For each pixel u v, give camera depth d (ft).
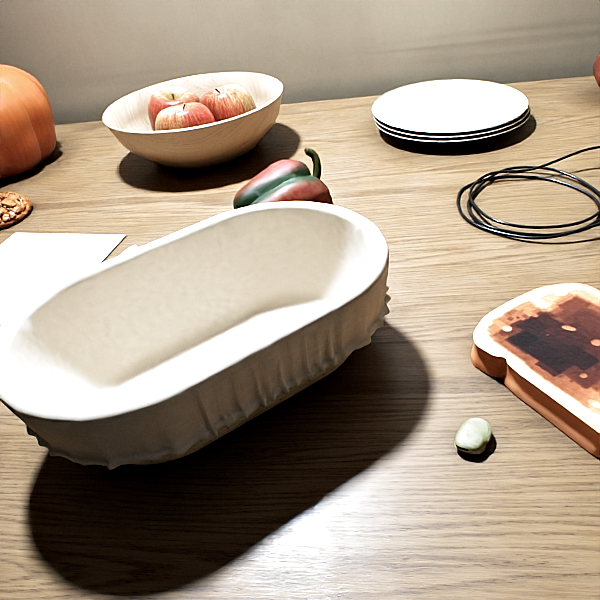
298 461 1.075
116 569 0.945
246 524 0.982
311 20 2.658
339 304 1.000
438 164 2.040
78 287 1.187
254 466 1.078
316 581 0.887
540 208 1.707
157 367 1.299
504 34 2.624
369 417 1.139
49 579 0.945
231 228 1.341
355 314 1.042
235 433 1.150
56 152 2.660
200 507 1.021
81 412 0.859
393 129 2.168
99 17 2.737
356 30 2.671
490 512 0.943
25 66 2.946
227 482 1.057
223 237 1.340
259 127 2.138
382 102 2.362
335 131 2.429
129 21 2.738
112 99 3.030
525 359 1.126
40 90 2.491
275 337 0.947
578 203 1.702
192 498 1.038
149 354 1.314
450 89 2.429
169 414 0.889
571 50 2.646
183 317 1.345
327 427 1.132
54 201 2.204
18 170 2.414
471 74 2.765
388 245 1.647
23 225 2.065
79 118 3.128
